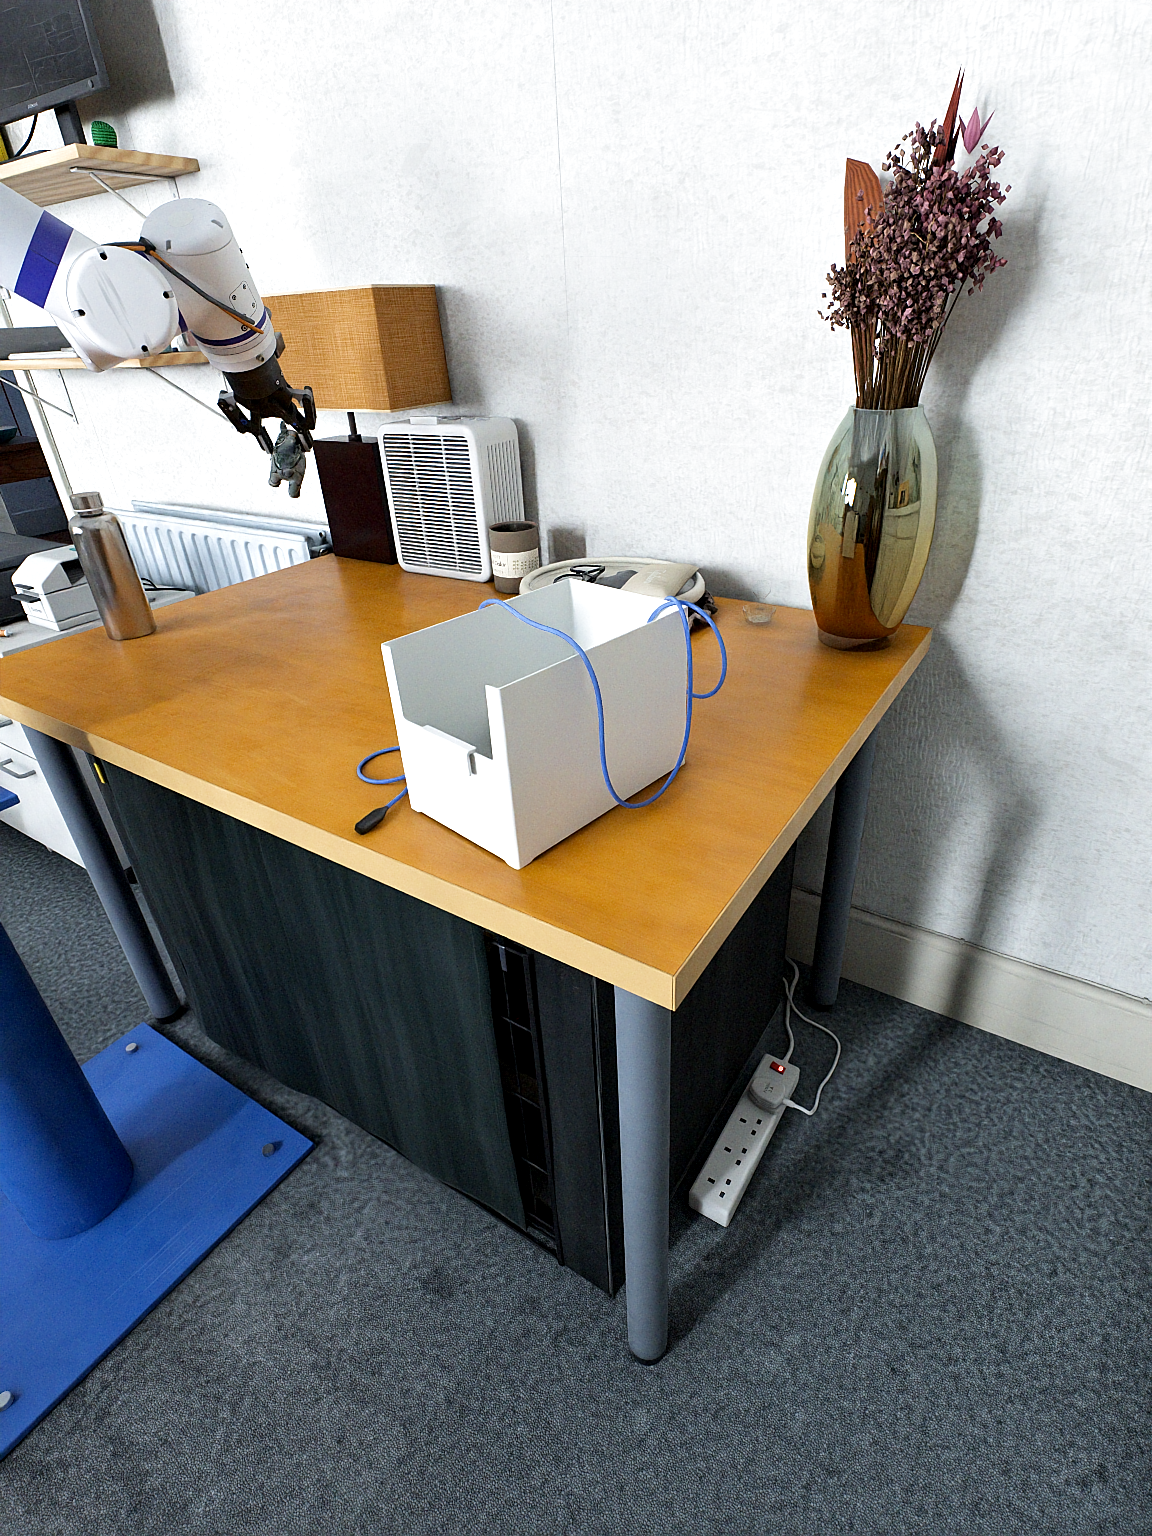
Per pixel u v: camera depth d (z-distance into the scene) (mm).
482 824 689
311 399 1144
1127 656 1047
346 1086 1192
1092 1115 1257
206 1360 1014
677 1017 984
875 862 1401
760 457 1197
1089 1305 1022
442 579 1458
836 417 1113
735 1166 1171
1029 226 910
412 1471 906
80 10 1338
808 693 960
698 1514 863
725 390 1181
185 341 1659
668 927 607
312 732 930
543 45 1109
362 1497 888
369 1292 1076
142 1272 1101
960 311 981
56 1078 1065
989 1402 938
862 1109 1285
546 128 1156
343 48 1274
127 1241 1140
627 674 704
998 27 852
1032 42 843
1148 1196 1141
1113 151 846
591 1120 865
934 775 1269
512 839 664
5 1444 936
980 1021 1408
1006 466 1027
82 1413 970
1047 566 1052
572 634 865
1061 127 860
